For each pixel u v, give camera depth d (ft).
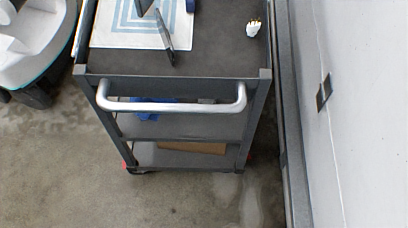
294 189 3.908
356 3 2.731
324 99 3.322
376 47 2.389
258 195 5.100
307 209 3.813
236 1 3.149
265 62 2.860
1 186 5.148
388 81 2.221
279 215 4.978
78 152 5.385
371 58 2.457
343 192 2.894
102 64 2.843
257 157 5.358
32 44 5.056
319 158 3.504
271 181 5.193
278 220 4.948
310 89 3.853
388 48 2.231
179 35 2.976
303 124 4.091
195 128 3.849
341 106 2.969
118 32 2.985
